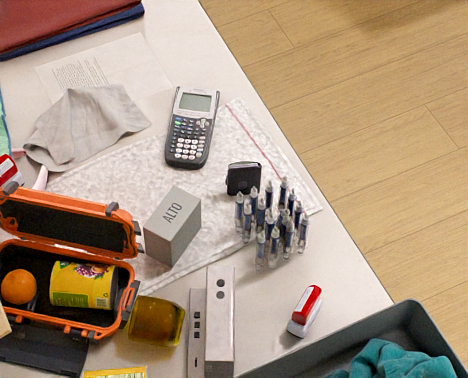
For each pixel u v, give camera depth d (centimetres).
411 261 248.5
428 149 269.6
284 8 300.6
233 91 183.4
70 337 150.1
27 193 146.4
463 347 234.9
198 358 149.3
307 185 171.0
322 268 161.2
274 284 159.2
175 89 183.4
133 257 154.0
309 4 301.7
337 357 151.4
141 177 170.9
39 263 159.6
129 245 150.5
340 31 295.3
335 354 150.7
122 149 174.4
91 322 153.6
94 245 154.8
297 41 292.7
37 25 187.3
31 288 152.4
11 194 146.0
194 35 191.6
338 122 274.7
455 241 252.2
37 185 166.2
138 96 182.2
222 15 298.5
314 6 301.3
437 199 259.8
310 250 163.2
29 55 187.7
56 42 189.0
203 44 190.3
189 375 147.7
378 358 143.9
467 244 251.8
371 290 158.9
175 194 157.4
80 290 149.4
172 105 181.2
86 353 150.3
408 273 246.4
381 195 260.3
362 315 156.2
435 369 137.5
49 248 156.9
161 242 154.3
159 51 189.0
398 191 261.1
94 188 169.3
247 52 289.8
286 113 276.4
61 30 187.8
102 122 177.6
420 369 135.7
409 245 251.3
